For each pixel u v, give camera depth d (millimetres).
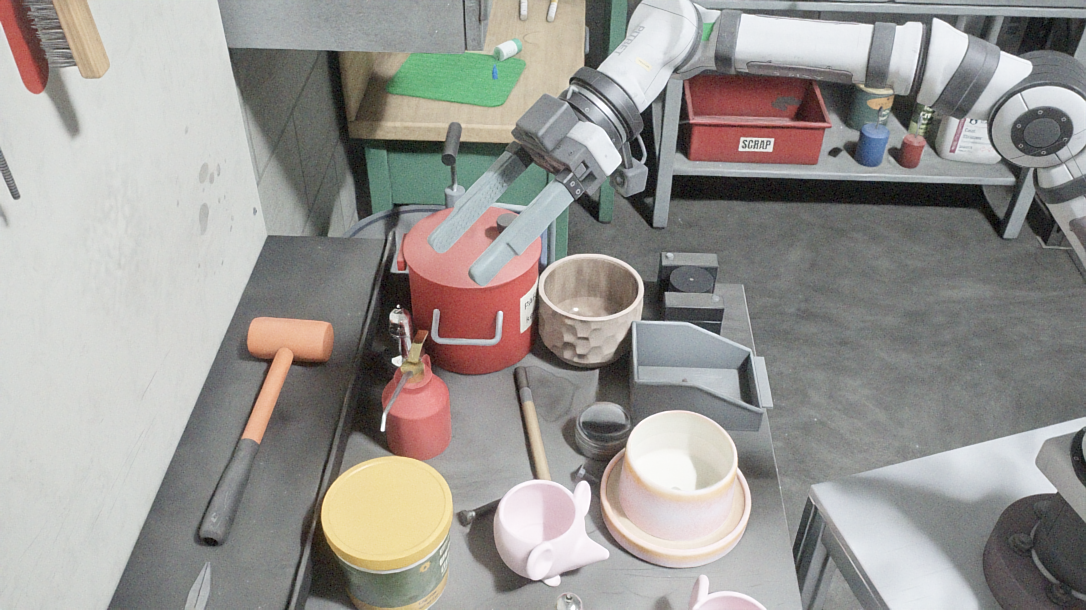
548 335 1290
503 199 2033
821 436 2422
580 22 2252
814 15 3507
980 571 1030
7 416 773
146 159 1010
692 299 1312
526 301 1258
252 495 1062
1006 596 985
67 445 868
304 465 1095
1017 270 2939
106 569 952
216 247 1220
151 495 1051
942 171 2986
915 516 1083
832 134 3148
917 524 1075
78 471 890
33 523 816
